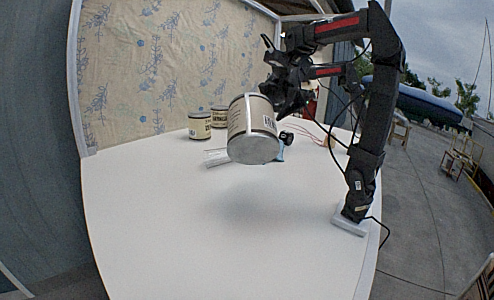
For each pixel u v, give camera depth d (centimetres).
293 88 35.7
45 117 42.6
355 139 98.1
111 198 35.8
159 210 35.4
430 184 196.6
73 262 59.3
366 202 29.7
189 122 74.2
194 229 31.8
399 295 61.3
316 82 643.5
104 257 20.9
